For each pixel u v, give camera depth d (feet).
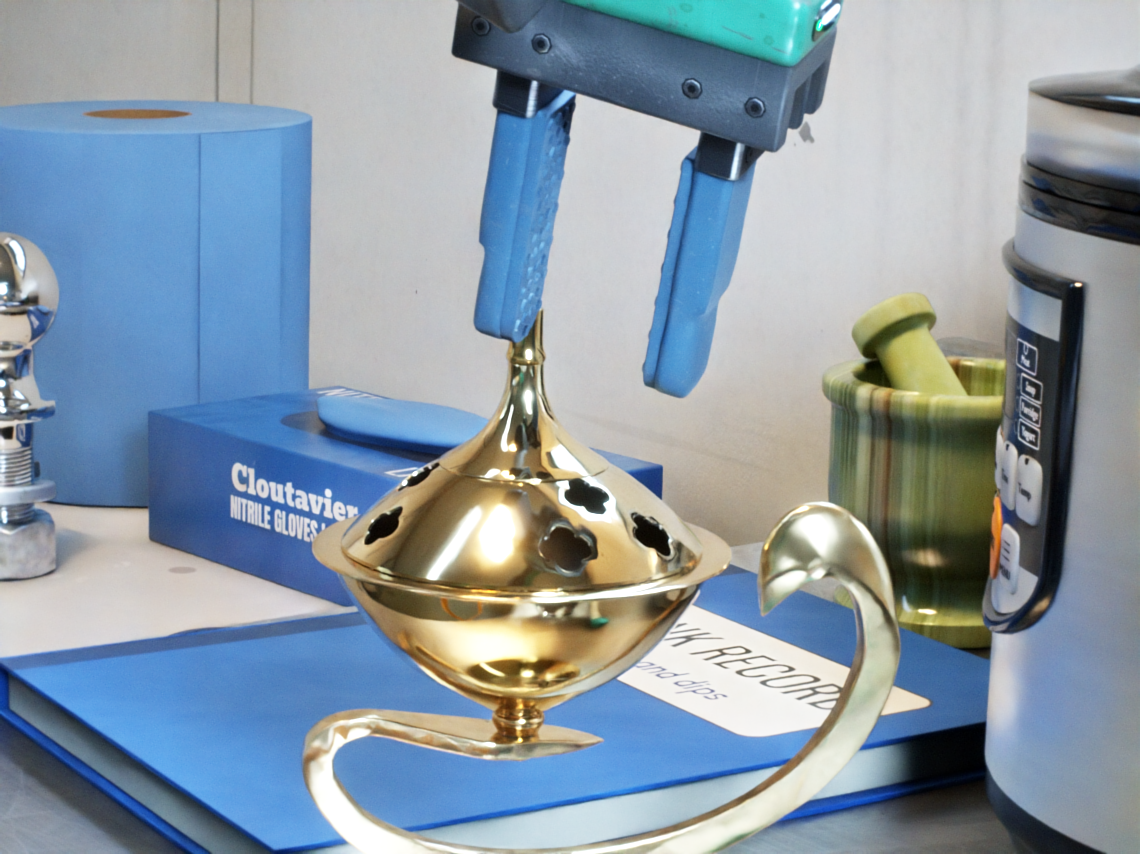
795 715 2.985
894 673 2.349
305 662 3.136
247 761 2.789
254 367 4.898
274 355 4.929
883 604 2.333
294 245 4.969
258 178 4.839
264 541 4.390
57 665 3.094
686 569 2.230
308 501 4.293
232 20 5.939
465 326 5.343
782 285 4.598
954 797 2.934
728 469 4.755
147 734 2.863
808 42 1.978
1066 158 2.416
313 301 5.777
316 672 3.100
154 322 4.794
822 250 4.511
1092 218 2.369
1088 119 2.375
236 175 4.807
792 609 3.409
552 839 2.730
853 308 4.465
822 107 4.477
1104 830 2.408
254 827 2.599
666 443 4.884
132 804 2.830
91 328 4.790
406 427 4.337
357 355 5.660
